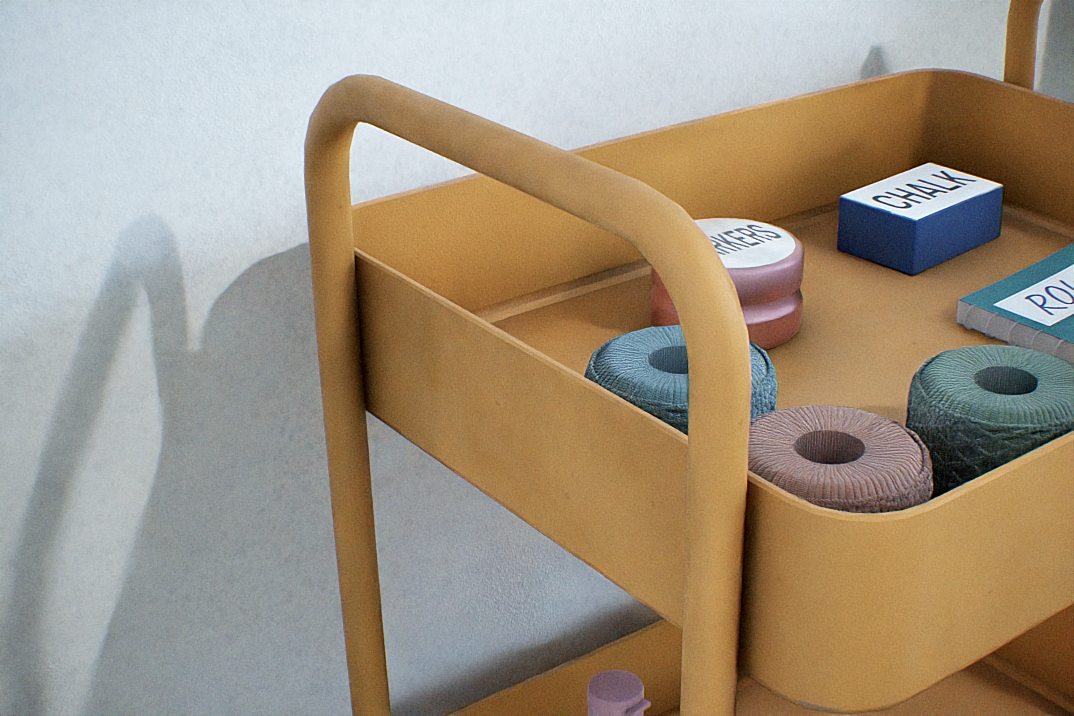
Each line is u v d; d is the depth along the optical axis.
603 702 0.810
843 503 0.541
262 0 0.709
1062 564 0.542
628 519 0.559
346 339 0.672
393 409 0.679
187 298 0.739
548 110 0.825
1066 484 0.525
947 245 0.832
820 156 0.881
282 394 0.789
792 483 0.549
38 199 0.679
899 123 0.911
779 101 0.850
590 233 0.803
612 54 0.836
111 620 0.773
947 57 0.992
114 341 0.724
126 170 0.699
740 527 0.496
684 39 0.861
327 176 0.640
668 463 0.531
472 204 0.755
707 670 0.516
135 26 0.678
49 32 0.655
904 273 0.824
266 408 0.786
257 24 0.712
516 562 0.920
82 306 0.709
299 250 0.767
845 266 0.833
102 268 0.708
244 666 0.831
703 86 0.881
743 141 0.843
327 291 0.661
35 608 0.745
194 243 0.732
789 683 0.511
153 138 0.702
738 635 0.518
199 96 0.708
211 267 0.741
